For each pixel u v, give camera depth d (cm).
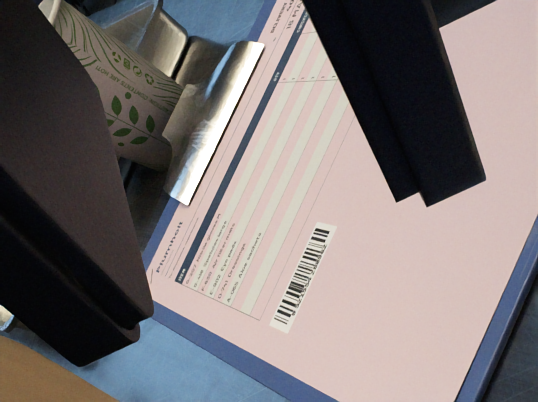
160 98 62.1
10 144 6.9
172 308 53.0
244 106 57.1
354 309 38.5
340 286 40.0
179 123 60.4
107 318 7.9
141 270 8.7
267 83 55.8
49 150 7.7
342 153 44.8
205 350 48.4
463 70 39.5
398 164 7.6
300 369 39.8
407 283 36.3
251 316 45.2
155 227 61.6
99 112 9.8
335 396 37.0
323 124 47.7
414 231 37.4
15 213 6.9
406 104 7.0
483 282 32.8
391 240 38.5
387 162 7.6
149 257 59.3
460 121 7.3
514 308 31.2
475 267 33.5
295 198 46.7
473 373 31.4
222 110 58.0
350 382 36.6
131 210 66.8
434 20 6.4
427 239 36.5
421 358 33.7
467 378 31.5
